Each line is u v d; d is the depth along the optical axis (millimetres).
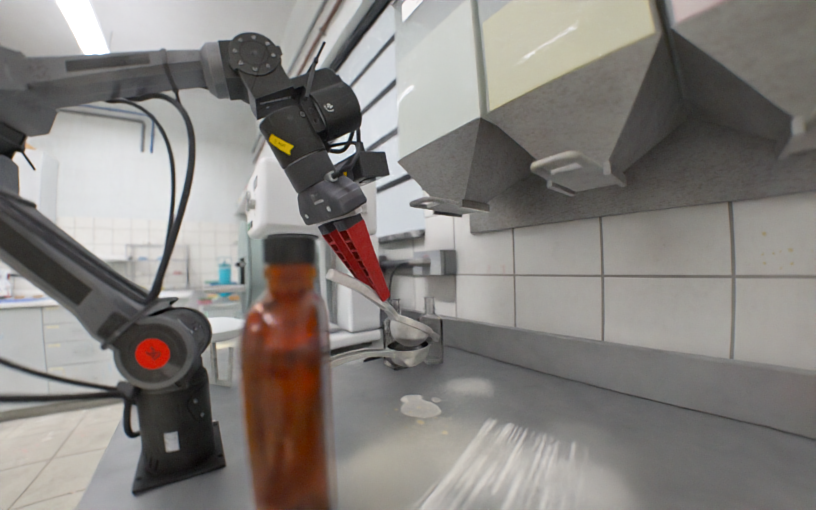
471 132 329
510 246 517
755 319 252
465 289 609
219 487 214
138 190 2418
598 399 345
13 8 1448
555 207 433
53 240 178
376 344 666
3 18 1502
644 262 347
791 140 140
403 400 378
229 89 271
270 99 275
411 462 251
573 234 424
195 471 225
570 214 415
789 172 220
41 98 197
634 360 342
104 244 2250
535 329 479
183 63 236
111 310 199
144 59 221
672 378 306
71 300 197
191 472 223
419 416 335
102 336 194
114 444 256
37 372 149
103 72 207
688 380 292
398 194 940
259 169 514
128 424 212
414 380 447
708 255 290
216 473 231
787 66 132
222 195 2869
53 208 1980
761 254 248
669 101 238
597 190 382
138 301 201
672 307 321
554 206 435
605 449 245
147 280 2453
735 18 139
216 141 2830
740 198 254
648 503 175
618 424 284
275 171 521
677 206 306
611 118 221
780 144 157
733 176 258
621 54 195
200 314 285
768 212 242
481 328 554
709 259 289
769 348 241
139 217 2424
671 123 269
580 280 417
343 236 329
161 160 2530
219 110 2841
